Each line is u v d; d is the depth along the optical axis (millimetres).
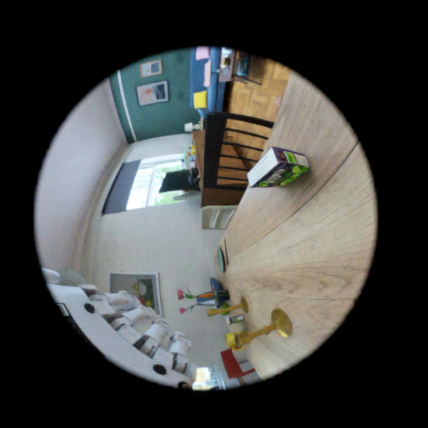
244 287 416
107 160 1857
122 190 1623
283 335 141
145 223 1382
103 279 969
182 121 2399
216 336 798
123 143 2412
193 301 991
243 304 393
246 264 395
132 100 1488
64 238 808
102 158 1667
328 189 94
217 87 1229
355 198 55
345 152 53
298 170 123
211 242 1313
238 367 322
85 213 1298
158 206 1514
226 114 279
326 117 55
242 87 1003
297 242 163
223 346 729
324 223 107
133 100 1499
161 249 1239
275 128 160
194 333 810
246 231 381
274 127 161
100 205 1483
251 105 1036
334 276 80
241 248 436
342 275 68
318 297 98
